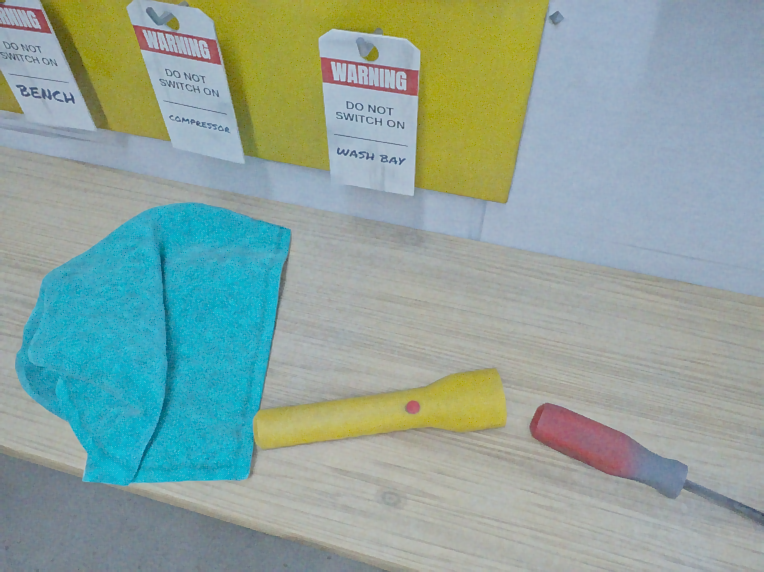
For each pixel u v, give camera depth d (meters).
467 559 0.412
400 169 0.493
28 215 0.614
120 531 1.310
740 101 0.416
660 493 0.437
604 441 0.430
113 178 0.645
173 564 1.268
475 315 0.532
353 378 0.497
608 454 0.428
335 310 0.538
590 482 0.442
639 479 0.428
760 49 0.387
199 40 0.455
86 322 0.469
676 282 0.551
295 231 0.595
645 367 0.499
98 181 0.642
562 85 0.443
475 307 0.537
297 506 0.435
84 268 0.519
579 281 0.553
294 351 0.513
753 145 0.437
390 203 0.583
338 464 0.453
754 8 0.370
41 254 0.582
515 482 0.443
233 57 0.489
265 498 0.439
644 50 0.407
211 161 0.607
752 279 0.530
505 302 0.540
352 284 0.555
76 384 0.463
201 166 0.617
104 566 1.268
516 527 0.424
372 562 0.424
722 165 0.456
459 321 0.529
